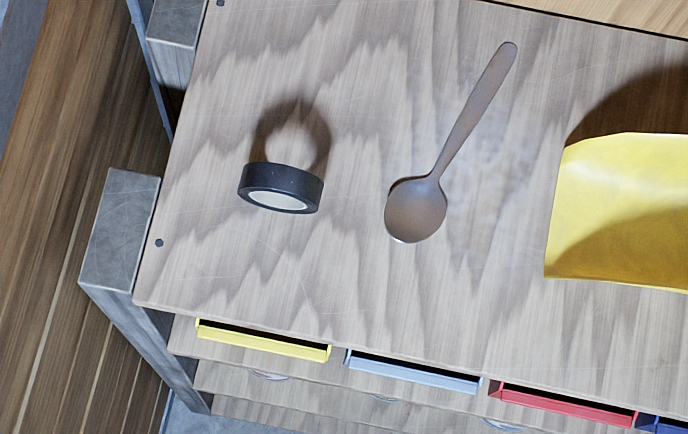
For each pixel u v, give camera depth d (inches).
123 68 37.82
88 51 32.96
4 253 28.77
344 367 40.82
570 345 31.14
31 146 29.07
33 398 35.38
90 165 36.23
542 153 32.56
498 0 33.84
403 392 40.72
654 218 32.14
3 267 28.96
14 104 25.90
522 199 32.16
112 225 31.23
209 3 33.16
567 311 31.39
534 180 32.34
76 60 32.02
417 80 32.92
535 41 33.47
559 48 33.46
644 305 31.57
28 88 27.78
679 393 30.99
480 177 32.26
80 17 31.17
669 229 32.09
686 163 31.15
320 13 33.28
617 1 32.55
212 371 53.75
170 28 32.86
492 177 32.28
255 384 53.72
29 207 30.10
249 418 67.98
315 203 30.11
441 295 31.29
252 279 31.08
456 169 32.28
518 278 31.55
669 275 31.62
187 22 32.95
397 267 31.42
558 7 33.55
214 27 32.96
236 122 32.24
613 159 31.71
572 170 32.23
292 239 31.44
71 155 33.53
